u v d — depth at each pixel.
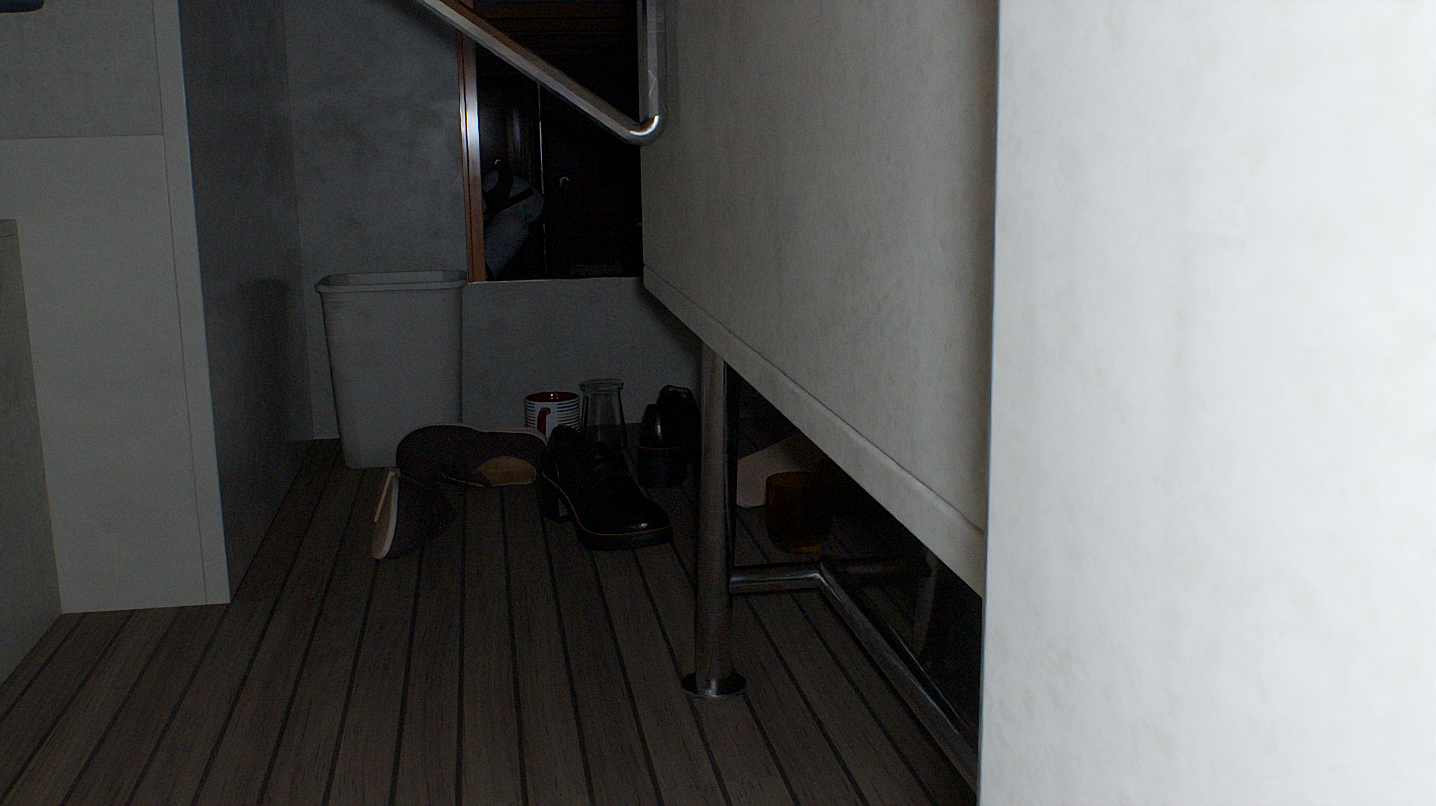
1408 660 0.132
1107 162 0.192
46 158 1.360
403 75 2.178
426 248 2.236
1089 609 0.205
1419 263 0.128
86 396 1.411
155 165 1.379
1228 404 0.163
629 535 1.600
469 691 1.236
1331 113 0.140
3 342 1.311
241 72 1.713
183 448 1.438
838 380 0.543
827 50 0.534
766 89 0.649
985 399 0.384
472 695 1.227
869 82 0.480
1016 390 0.229
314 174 2.184
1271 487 0.155
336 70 2.159
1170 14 0.172
